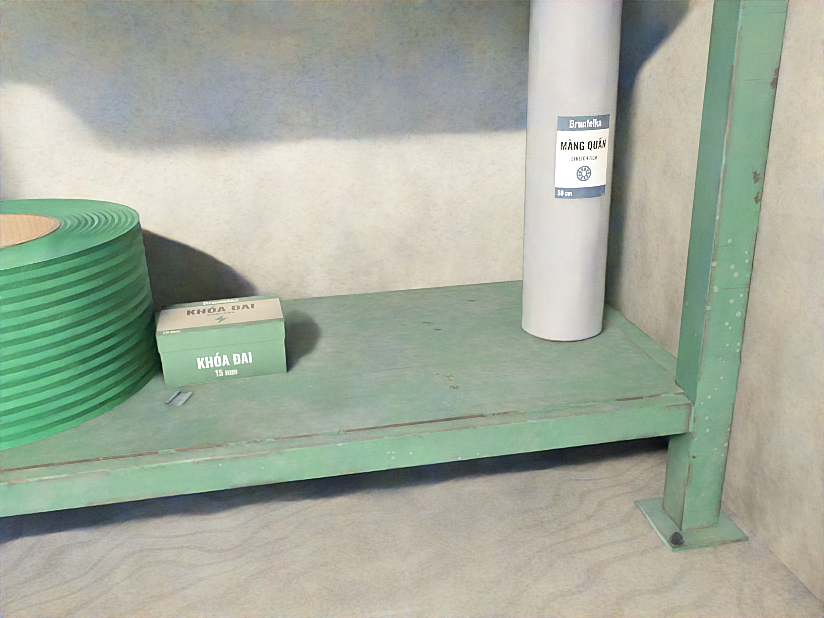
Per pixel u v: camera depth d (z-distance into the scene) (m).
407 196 1.253
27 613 0.820
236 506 0.996
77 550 0.919
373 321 1.111
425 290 1.238
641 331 1.058
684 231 1.016
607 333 1.044
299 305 1.185
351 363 0.971
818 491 0.795
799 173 0.781
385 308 1.162
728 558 0.875
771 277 0.841
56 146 1.129
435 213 1.271
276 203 1.217
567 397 0.866
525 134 1.254
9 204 1.040
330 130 1.194
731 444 0.948
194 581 0.861
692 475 0.885
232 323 0.923
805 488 0.815
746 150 0.758
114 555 0.908
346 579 0.857
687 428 0.867
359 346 1.023
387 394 0.885
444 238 1.289
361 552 0.901
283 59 1.146
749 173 0.767
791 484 0.838
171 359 0.907
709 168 0.782
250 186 1.200
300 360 0.984
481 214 1.287
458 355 0.986
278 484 1.042
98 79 1.109
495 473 1.054
